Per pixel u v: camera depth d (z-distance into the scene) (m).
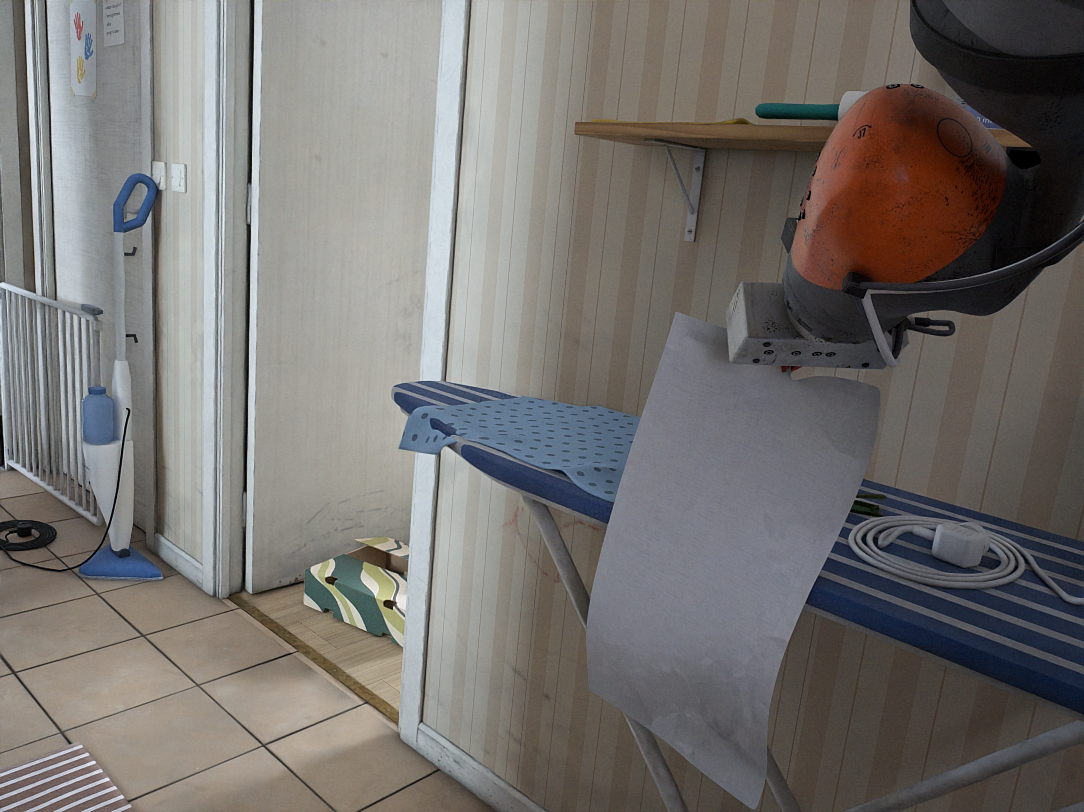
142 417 2.841
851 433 0.813
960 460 1.102
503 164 1.586
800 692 1.290
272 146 2.304
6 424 3.297
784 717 1.312
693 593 0.869
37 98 3.088
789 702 1.304
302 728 1.984
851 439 0.813
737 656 0.831
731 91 1.263
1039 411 1.035
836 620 0.803
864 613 0.764
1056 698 0.667
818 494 0.824
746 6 1.233
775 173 1.230
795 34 1.189
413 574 1.877
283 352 2.461
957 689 1.134
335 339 2.567
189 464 2.580
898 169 0.542
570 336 1.520
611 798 1.570
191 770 1.811
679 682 0.895
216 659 2.226
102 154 2.837
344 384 2.624
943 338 1.100
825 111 1.082
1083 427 1.006
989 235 0.564
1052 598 0.814
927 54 0.475
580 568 1.562
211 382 2.407
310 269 2.461
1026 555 0.906
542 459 1.088
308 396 2.548
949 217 0.551
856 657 1.224
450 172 1.666
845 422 0.818
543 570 1.626
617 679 0.974
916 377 1.128
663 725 0.947
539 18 1.492
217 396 2.416
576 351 1.515
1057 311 1.012
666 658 0.899
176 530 2.688
